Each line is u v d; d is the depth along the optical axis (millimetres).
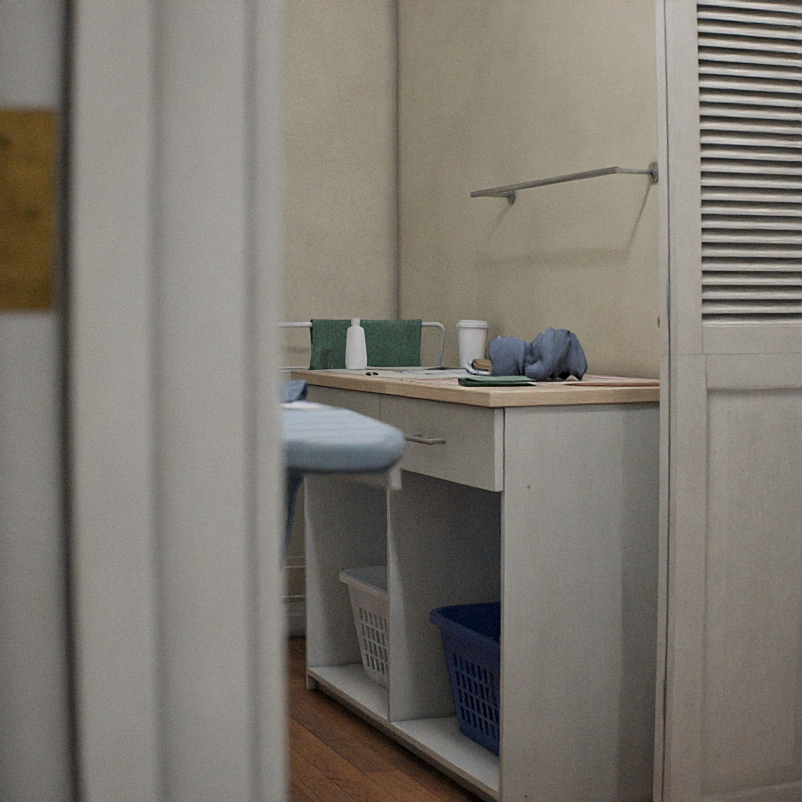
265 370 709
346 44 4881
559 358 3322
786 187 2889
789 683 2887
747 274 2879
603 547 3042
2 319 662
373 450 1381
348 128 4882
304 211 4830
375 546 4175
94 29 665
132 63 671
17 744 662
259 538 708
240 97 700
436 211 4642
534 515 2989
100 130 666
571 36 3827
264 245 710
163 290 687
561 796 3010
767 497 2872
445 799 3130
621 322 3607
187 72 691
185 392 690
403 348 4363
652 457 3082
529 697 2985
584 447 3028
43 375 668
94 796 662
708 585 2845
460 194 4476
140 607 671
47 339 668
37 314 667
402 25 4893
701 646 2832
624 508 3059
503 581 2970
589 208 3751
